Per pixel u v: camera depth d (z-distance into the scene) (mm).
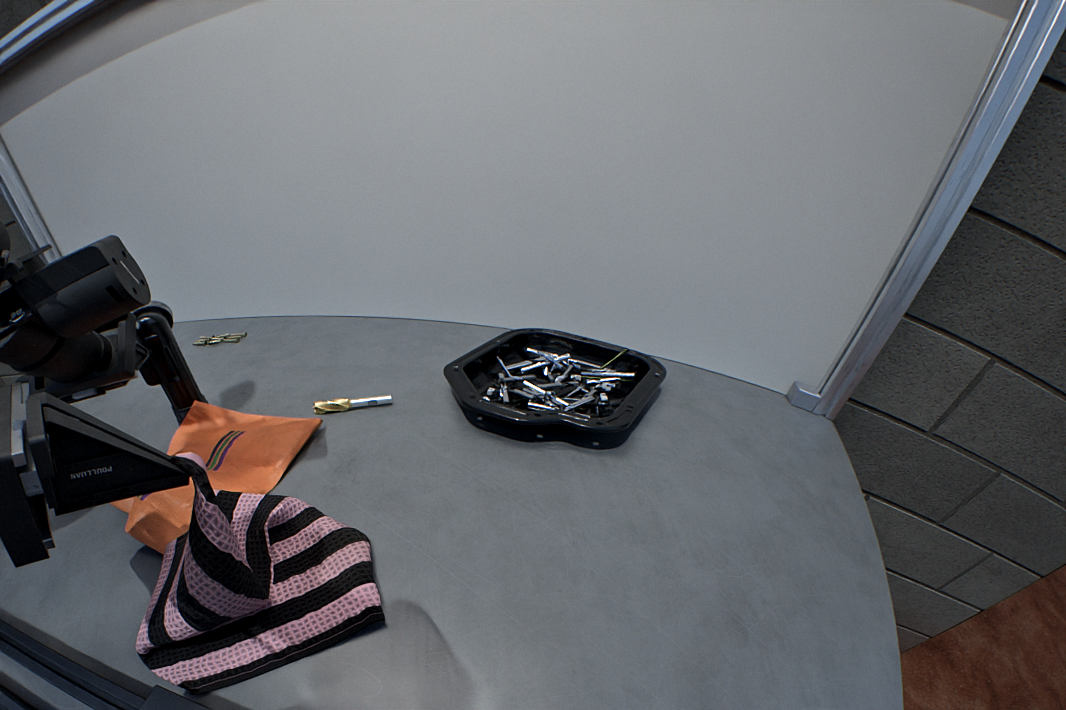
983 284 242
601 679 333
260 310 754
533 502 430
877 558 370
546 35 190
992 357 313
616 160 327
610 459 460
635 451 467
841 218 267
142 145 405
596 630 355
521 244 497
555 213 431
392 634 366
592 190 380
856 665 311
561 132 312
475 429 497
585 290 537
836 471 445
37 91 276
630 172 336
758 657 328
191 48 239
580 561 391
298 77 290
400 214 498
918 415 469
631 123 271
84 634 387
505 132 332
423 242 539
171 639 334
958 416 422
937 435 475
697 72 182
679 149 282
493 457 469
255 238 588
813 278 359
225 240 599
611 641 348
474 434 492
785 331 451
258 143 402
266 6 183
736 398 533
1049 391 283
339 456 485
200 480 250
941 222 190
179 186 489
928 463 526
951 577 683
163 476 241
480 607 373
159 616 336
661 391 538
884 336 351
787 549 384
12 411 152
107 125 361
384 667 351
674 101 225
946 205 168
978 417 399
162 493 418
